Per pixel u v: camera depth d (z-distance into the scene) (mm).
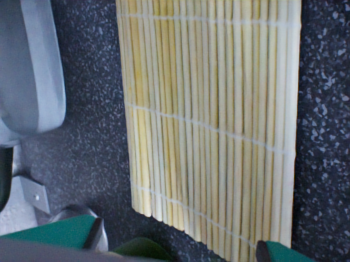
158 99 233
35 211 457
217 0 183
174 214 251
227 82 192
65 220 105
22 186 460
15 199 459
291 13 158
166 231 275
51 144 378
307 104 173
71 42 304
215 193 217
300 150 181
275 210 187
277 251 99
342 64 157
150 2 216
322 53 162
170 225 256
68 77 321
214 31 190
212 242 229
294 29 159
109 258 56
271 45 167
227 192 210
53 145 375
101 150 312
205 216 229
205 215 229
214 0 185
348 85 157
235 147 198
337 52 157
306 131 176
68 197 380
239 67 184
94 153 321
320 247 186
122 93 272
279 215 187
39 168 415
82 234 98
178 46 211
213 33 190
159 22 217
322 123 170
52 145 377
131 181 272
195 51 204
